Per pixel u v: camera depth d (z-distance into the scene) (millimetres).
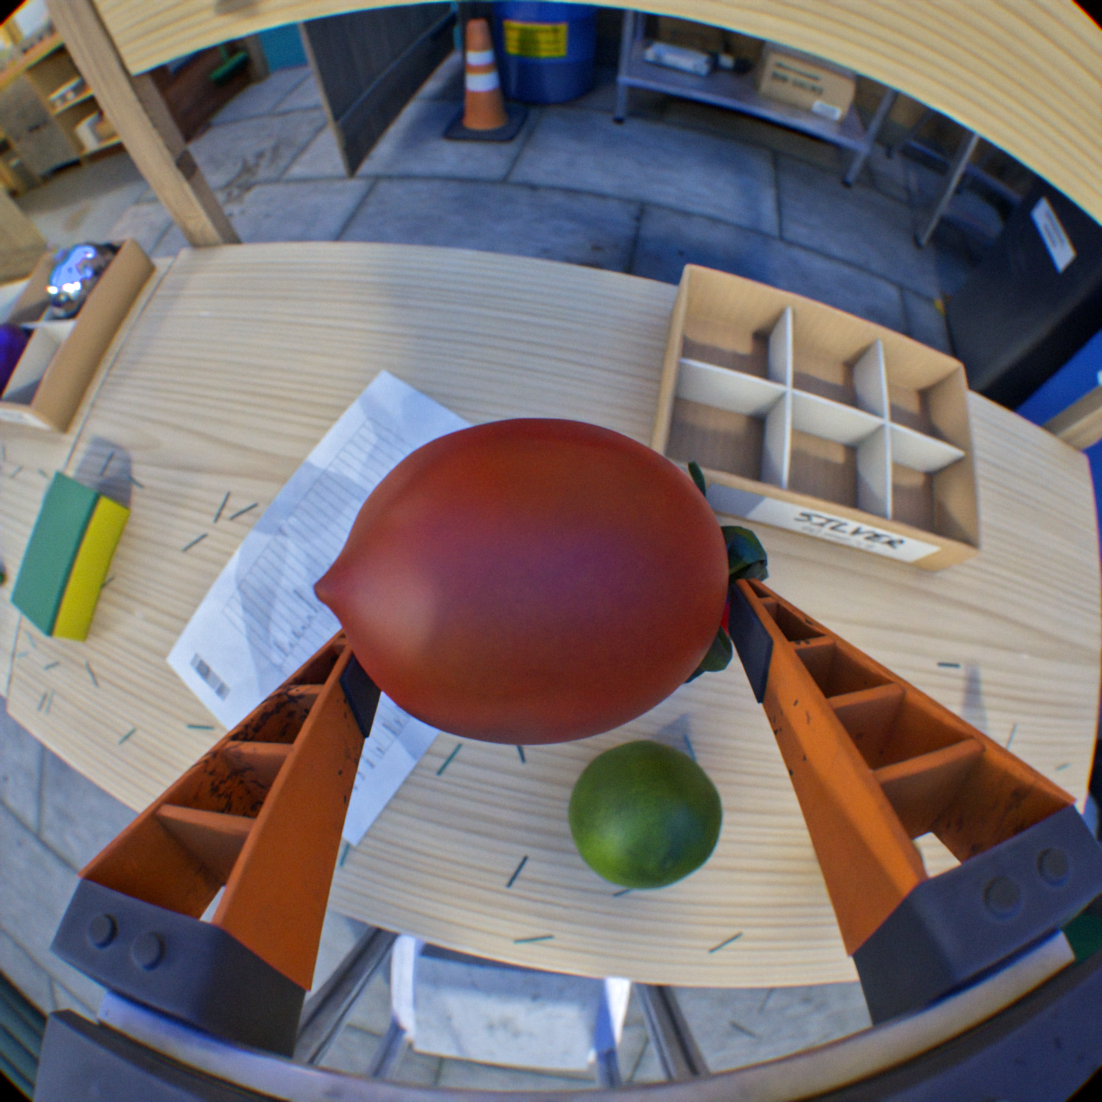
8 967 724
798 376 326
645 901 249
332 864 65
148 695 273
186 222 340
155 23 141
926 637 286
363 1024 852
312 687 78
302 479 309
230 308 349
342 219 1420
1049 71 87
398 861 254
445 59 1640
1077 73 75
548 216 1406
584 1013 678
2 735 982
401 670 68
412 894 249
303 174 1504
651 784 205
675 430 314
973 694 275
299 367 331
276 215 1444
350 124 1224
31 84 969
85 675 274
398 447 314
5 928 780
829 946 236
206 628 285
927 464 300
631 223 1402
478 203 1424
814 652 75
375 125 1391
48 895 857
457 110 1594
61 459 318
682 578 73
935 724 56
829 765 58
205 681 277
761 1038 837
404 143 1533
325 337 338
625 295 346
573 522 66
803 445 313
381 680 72
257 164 1547
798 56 1177
